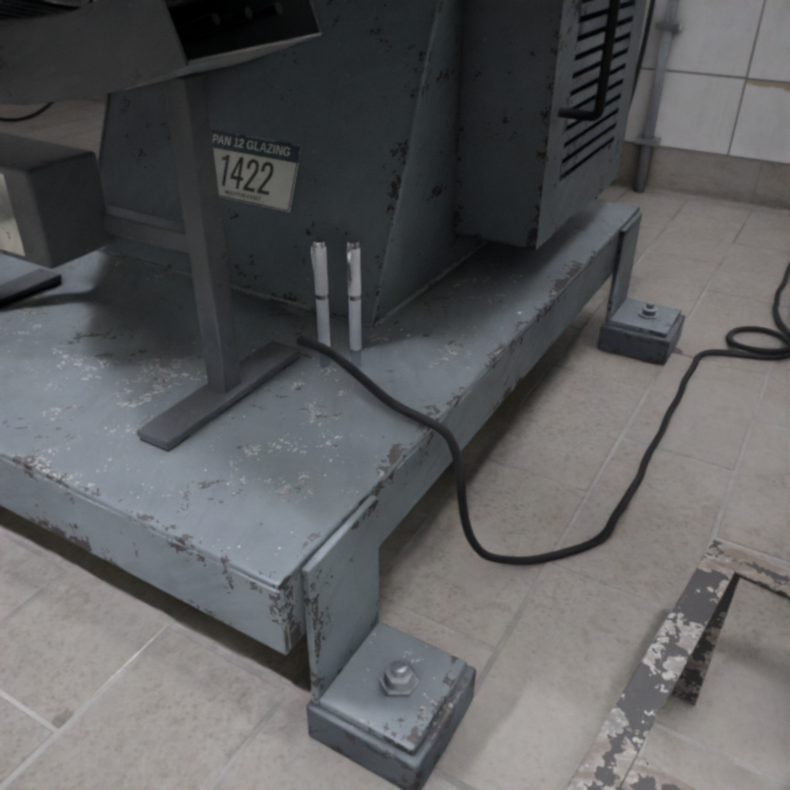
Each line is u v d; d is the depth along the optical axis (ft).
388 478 2.202
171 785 2.113
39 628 2.567
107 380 2.587
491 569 2.803
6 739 2.227
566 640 2.535
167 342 2.812
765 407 3.714
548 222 3.189
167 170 3.322
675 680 1.676
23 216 2.203
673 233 5.666
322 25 2.906
